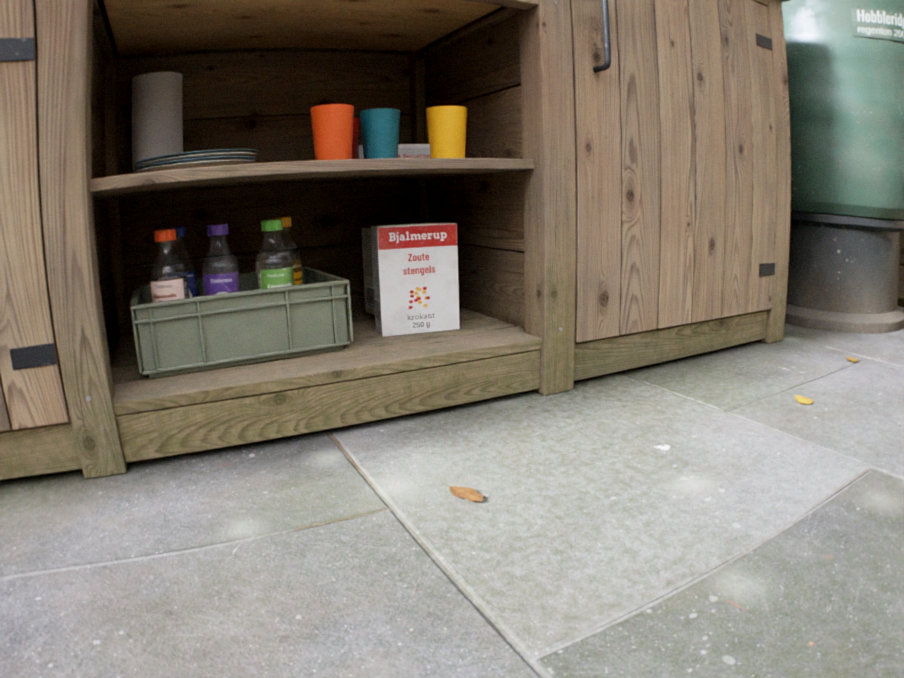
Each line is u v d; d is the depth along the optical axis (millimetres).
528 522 666
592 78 1003
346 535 645
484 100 1178
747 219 1268
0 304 645
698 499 690
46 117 629
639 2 1020
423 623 498
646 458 815
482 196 1239
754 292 1327
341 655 453
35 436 707
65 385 710
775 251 1346
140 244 1217
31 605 463
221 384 843
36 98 621
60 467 731
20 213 637
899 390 1007
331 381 907
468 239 1318
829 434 842
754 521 625
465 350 1006
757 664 404
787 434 861
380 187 1455
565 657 446
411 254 1101
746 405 1000
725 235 1241
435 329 1147
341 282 987
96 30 827
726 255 1252
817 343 1388
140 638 445
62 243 676
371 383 940
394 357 972
